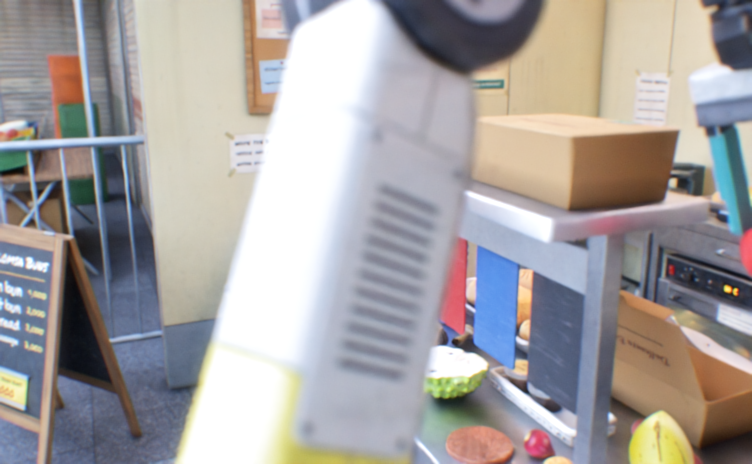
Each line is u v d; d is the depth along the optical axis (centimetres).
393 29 28.1
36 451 256.2
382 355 27.3
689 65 305.4
